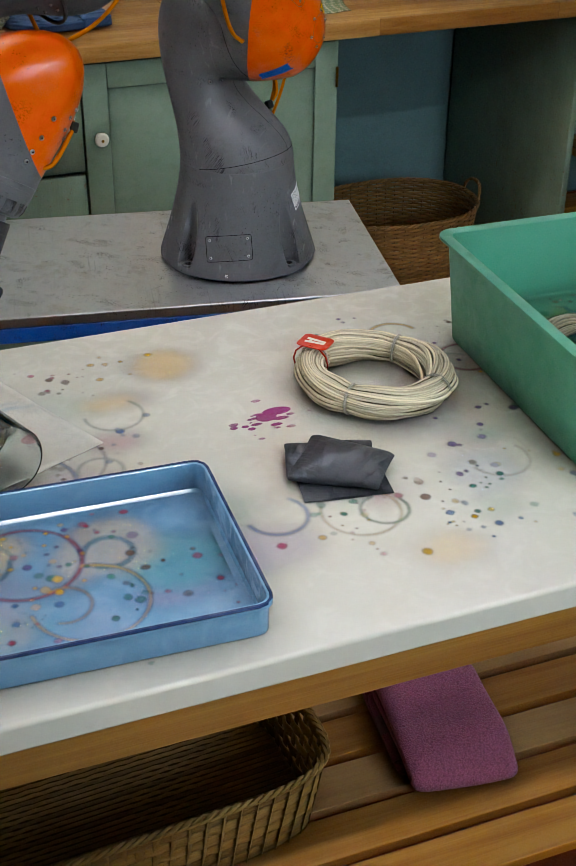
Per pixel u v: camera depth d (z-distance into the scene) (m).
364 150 3.803
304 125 2.971
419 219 3.728
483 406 1.607
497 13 2.985
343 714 1.942
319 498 1.428
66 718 1.150
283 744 1.842
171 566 1.321
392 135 3.812
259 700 1.300
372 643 1.245
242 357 1.709
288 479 1.445
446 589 1.300
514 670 2.012
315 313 1.821
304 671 1.230
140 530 1.373
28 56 1.365
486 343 1.648
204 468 1.410
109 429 1.553
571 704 1.949
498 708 1.940
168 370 1.677
